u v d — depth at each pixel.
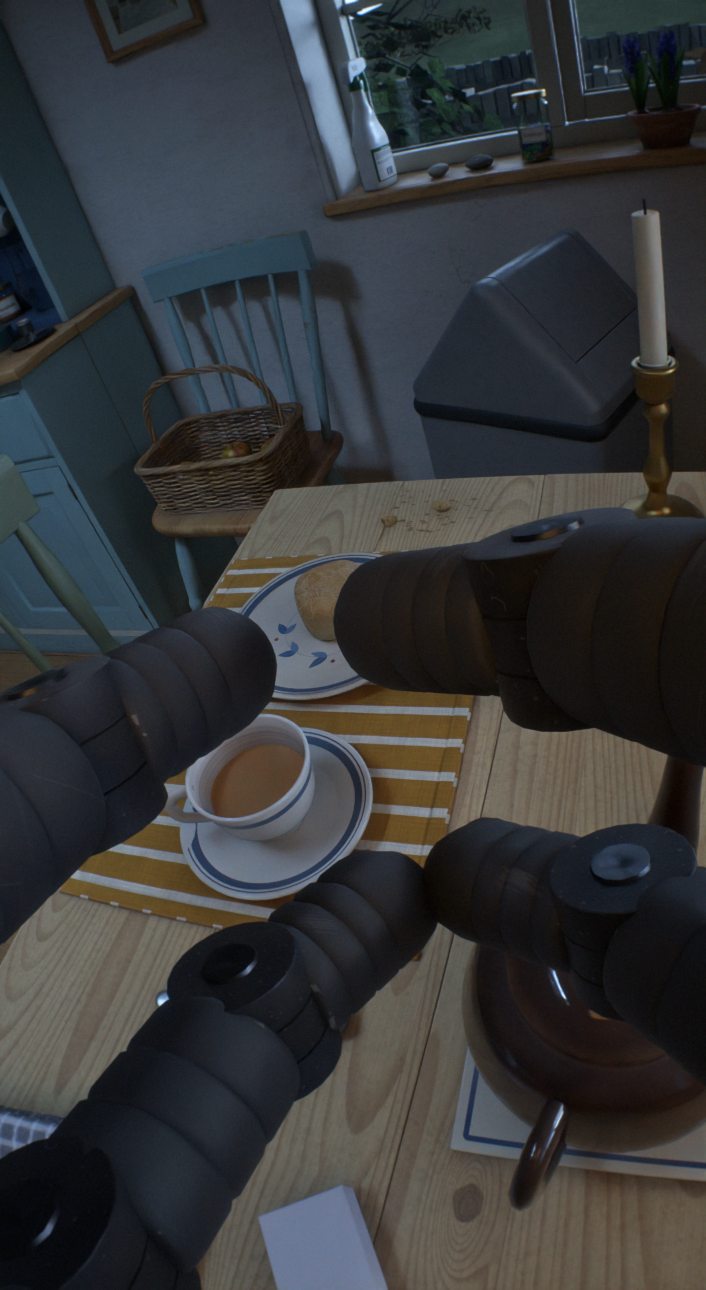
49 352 1.383
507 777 0.490
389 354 1.593
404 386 1.646
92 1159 0.051
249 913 0.460
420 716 0.547
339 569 0.618
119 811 0.065
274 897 0.446
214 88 1.220
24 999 0.447
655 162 1.107
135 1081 0.059
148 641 0.077
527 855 0.080
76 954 0.466
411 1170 0.322
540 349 1.016
